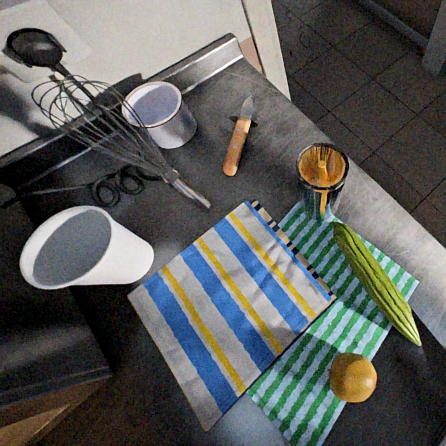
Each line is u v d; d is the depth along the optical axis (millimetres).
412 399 413
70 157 555
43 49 390
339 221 510
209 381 417
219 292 459
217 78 642
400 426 402
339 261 483
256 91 628
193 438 396
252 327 440
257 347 430
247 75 646
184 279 471
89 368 387
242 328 440
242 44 677
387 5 1954
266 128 591
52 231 396
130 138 537
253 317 446
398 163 1593
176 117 520
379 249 495
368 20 2046
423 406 411
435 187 1538
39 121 507
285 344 432
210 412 404
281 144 576
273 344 432
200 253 487
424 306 461
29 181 537
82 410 409
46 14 390
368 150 1624
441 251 495
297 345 434
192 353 429
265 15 652
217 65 639
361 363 394
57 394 341
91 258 453
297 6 2095
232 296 457
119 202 524
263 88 632
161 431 399
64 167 551
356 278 472
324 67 1866
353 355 404
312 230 503
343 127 1683
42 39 389
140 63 551
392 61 1894
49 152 527
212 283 467
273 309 450
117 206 521
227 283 465
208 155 564
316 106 1741
